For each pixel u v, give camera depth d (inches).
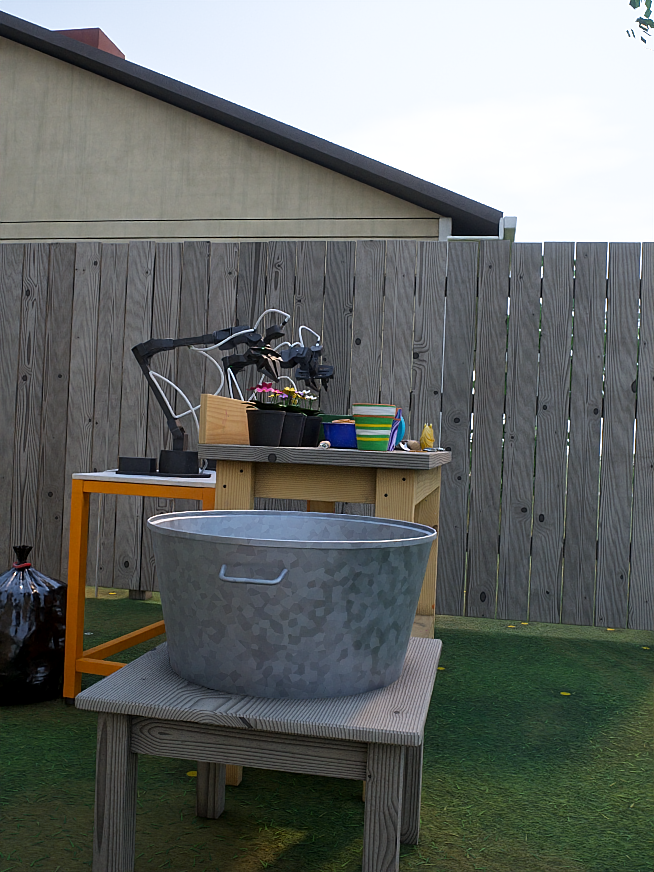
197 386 164.02
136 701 51.47
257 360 104.34
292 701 52.91
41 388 170.26
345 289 158.93
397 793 49.24
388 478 76.95
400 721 49.95
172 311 165.29
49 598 101.74
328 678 53.76
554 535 150.92
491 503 153.11
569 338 151.10
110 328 167.67
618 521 148.91
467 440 154.14
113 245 167.91
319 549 51.91
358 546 52.50
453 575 154.13
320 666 53.43
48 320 170.24
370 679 55.57
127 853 53.15
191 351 164.39
